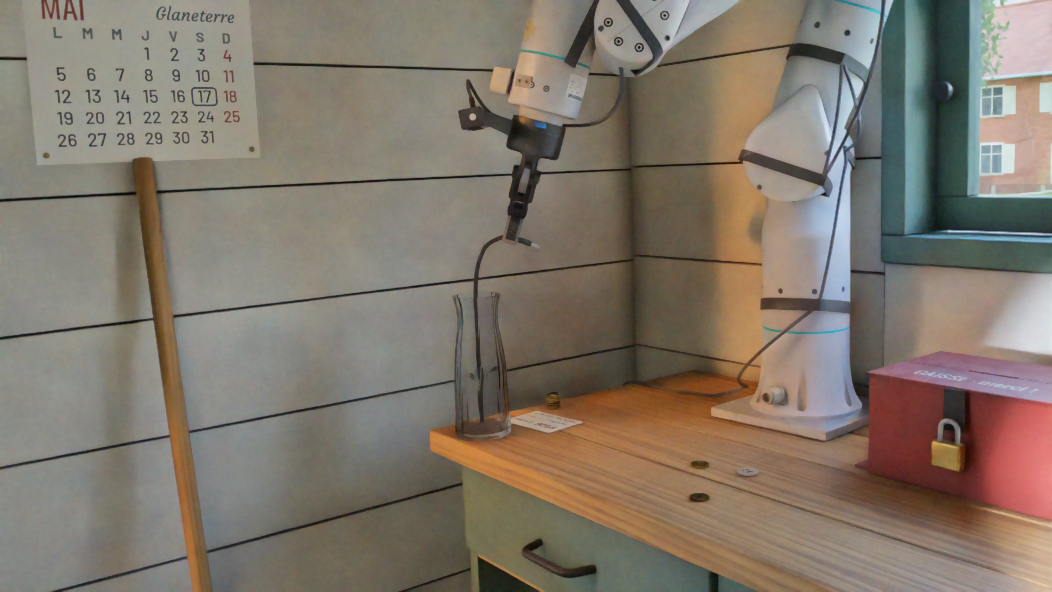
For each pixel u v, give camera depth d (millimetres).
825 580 820
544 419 1389
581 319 1736
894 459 1061
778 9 1453
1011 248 1186
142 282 1260
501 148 1595
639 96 1730
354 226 1443
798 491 1046
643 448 1233
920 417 1028
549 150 1240
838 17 1152
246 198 1337
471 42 1539
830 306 1273
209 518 1345
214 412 1337
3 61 1134
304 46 1368
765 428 1300
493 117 1251
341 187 1424
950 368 1074
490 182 1587
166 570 1312
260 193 1349
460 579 1623
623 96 1749
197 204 1296
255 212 1347
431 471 1568
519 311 1648
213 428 1339
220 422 1343
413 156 1494
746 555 884
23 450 1188
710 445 1233
